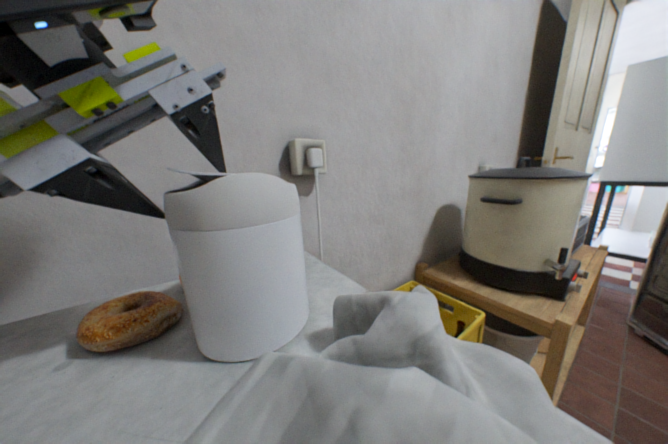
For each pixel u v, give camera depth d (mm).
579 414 904
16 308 337
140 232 406
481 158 1170
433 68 808
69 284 365
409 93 758
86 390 188
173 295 331
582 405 937
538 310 675
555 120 1215
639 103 1684
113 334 217
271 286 206
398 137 765
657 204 2645
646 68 1633
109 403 176
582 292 759
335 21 554
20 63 142
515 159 1467
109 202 179
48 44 137
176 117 188
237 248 184
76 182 164
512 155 1423
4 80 155
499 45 1063
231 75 445
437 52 805
